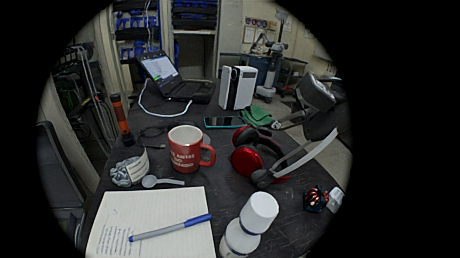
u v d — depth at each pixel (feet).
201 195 0.913
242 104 2.036
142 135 1.498
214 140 1.466
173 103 2.264
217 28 4.539
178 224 0.736
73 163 1.750
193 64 6.891
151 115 1.910
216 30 4.575
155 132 1.572
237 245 0.492
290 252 0.645
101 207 0.815
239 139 1.179
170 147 0.996
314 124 0.699
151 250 0.647
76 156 1.693
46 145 1.219
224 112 2.019
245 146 1.019
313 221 0.772
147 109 2.067
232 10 7.789
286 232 0.740
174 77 2.861
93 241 0.648
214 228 0.778
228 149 1.351
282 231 0.747
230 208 0.878
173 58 4.922
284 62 10.496
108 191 0.952
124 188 0.980
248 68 1.756
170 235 0.712
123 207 0.827
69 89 2.409
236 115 1.947
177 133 1.115
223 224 0.797
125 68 9.020
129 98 5.644
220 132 1.591
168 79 2.626
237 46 8.968
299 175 1.088
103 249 0.624
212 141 1.452
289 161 1.114
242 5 7.674
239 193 0.967
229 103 2.027
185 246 0.670
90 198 2.238
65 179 1.395
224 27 8.265
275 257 0.636
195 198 0.895
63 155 1.296
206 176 1.085
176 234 0.717
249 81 1.845
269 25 8.566
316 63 8.195
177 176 1.081
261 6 7.848
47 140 1.203
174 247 0.664
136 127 1.654
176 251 0.649
